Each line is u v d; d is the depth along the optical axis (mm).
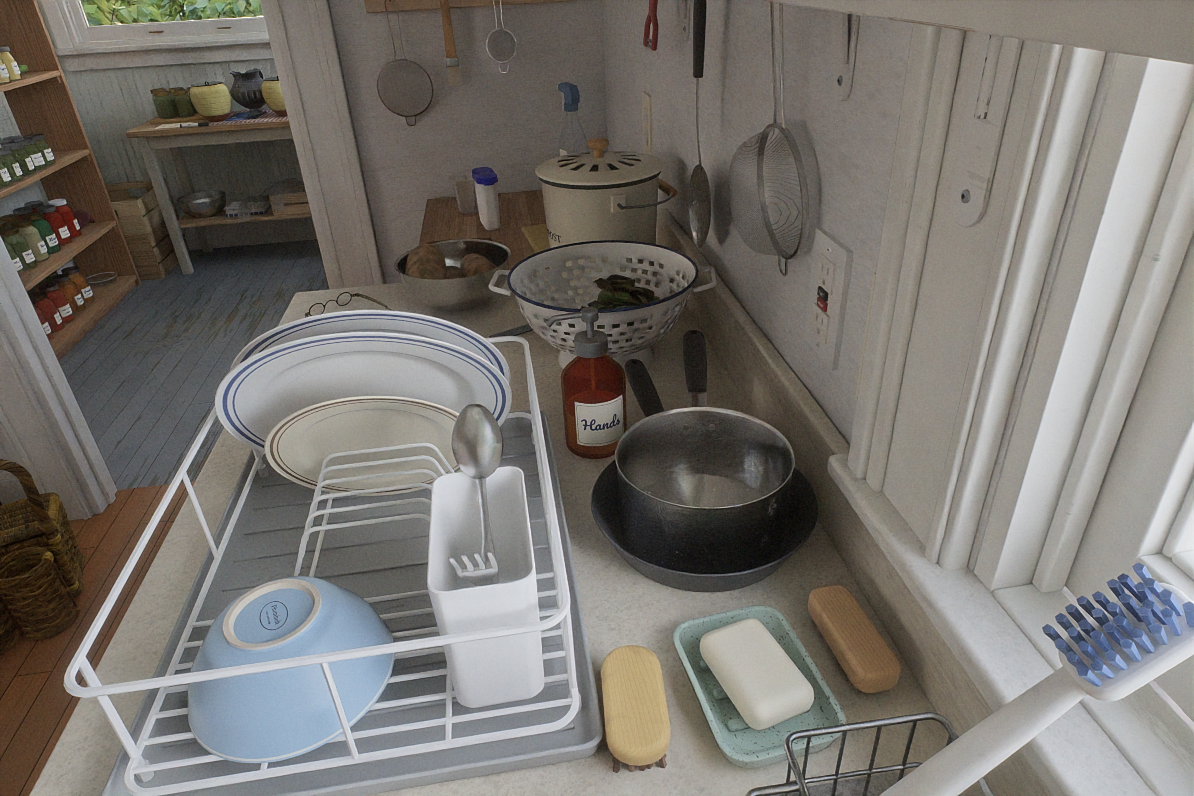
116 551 2157
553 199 1152
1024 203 403
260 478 844
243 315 3589
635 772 528
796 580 680
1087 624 362
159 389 2986
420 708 575
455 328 684
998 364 444
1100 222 379
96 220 3809
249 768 538
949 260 478
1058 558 482
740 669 552
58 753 561
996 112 413
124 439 2676
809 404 756
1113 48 184
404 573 703
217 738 515
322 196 1919
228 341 3345
